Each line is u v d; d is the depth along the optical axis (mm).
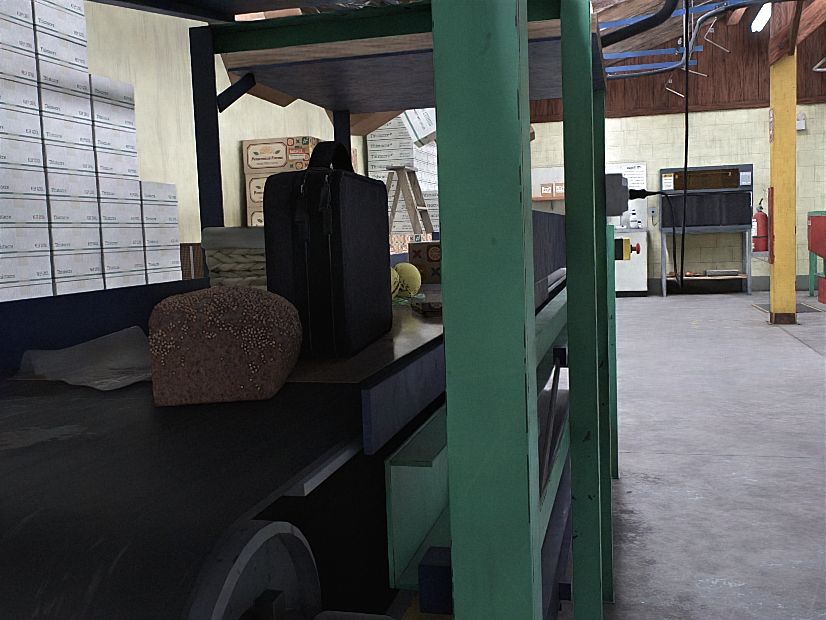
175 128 4380
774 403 4266
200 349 631
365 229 915
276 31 1440
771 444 3488
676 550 2396
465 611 457
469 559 454
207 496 407
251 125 5266
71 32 2860
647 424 3922
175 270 3503
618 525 2614
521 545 446
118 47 3899
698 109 11011
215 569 347
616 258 3007
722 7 6285
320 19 1400
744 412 4091
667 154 11183
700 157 11081
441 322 1141
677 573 2238
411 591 742
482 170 432
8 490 430
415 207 6481
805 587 2123
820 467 3140
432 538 607
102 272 3032
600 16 9146
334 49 1531
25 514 394
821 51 10630
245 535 368
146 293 1134
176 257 3510
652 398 4504
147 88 4130
